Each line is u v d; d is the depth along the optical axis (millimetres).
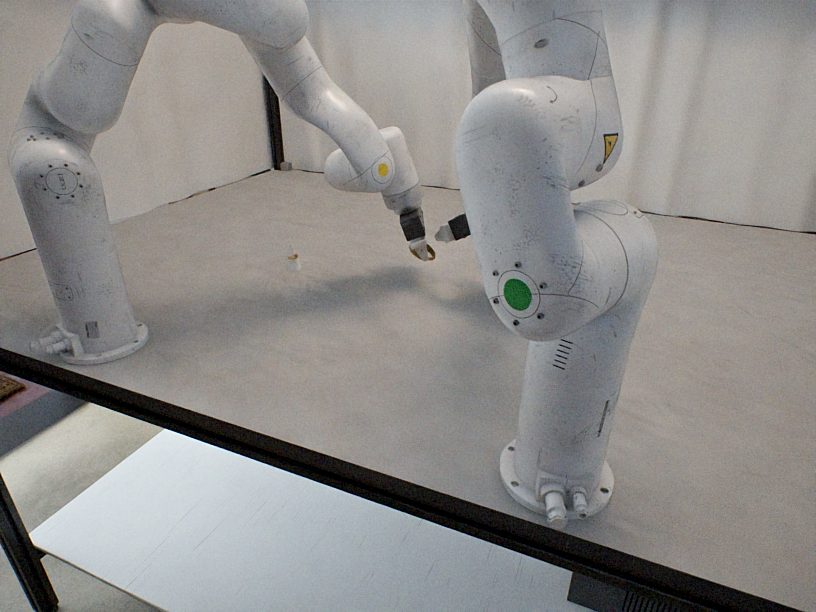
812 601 479
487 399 734
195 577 1204
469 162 406
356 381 767
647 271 462
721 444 661
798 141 1318
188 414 710
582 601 1150
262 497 1412
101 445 1913
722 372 803
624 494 587
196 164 1609
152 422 771
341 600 1161
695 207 1481
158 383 755
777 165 1359
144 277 1073
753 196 1402
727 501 580
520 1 415
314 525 1335
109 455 1869
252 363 804
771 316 967
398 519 1356
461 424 687
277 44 721
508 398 737
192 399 724
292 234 1311
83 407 2101
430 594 1176
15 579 1446
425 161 1714
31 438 1939
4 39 1070
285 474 1486
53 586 1430
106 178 1342
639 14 1337
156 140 1454
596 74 421
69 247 727
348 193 1648
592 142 404
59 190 689
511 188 386
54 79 673
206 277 1078
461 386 760
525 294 405
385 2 1566
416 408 714
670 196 1480
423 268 1136
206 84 1572
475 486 593
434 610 1144
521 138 372
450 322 927
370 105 1710
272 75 798
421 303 990
